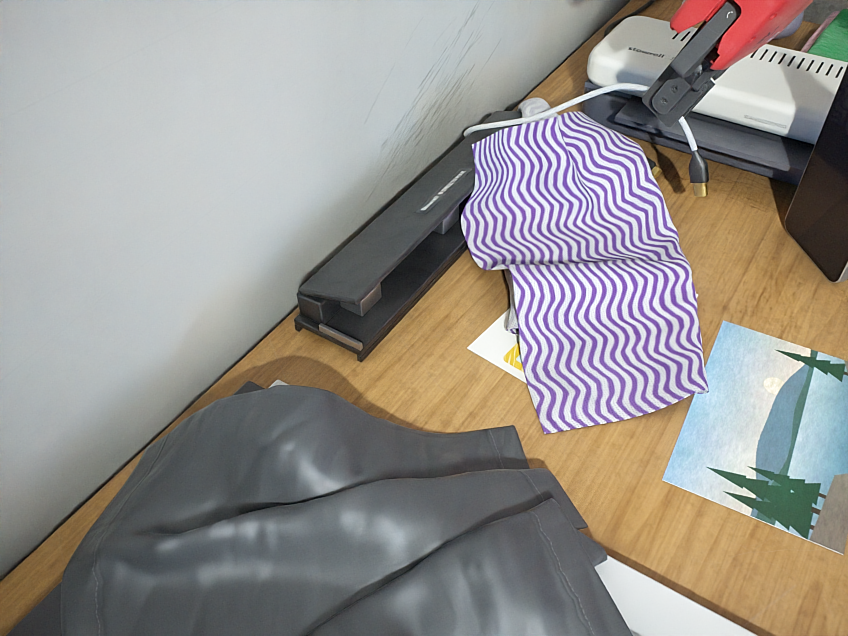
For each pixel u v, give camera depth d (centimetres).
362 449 42.3
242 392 45.2
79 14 34.1
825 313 54.4
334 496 39.2
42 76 33.8
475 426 47.8
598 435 47.2
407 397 49.6
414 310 55.4
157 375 47.9
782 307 54.9
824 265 57.0
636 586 38.6
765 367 50.8
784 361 51.2
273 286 55.0
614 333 53.0
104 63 36.2
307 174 53.3
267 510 39.4
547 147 58.8
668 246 58.2
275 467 40.3
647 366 50.7
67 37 34.1
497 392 49.8
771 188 65.3
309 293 50.9
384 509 38.9
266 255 52.8
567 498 42.1
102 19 35.2
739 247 59.8
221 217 47.4
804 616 38.9
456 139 71.0
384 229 55.0
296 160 51.6
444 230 58.9
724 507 43.5
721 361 51.3
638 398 48.9
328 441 41.0
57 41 33.7
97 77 36.1
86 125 36.6
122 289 42.6
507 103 77.9
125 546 38.6
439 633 35.8
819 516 42.9
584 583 36.8
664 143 69.3
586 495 44.2
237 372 51.4
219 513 41.4
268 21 44.4
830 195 55.1
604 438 47.0
